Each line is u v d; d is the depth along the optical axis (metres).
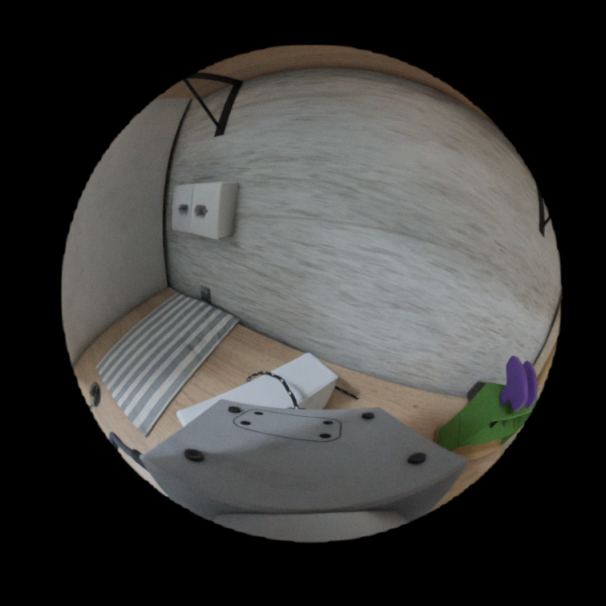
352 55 0.069
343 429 0.073
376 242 0.243
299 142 0.217
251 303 0.359
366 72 0.118
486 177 0.140
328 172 0.225
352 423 0.080
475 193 0.161
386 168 0.198
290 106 0.190
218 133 0.235
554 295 0.106
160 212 0.331
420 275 0.238
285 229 0.279
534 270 0.141
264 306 0.350
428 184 0.187
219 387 0.246
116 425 0.098
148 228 0.315
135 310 0.321
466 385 0.268
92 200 0.116
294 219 0.268
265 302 0.346
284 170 0.242
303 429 0.073
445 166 0.165
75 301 0.131
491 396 0.124
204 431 0.053
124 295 0.294
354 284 0.277
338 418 0.087
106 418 0.089
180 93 0.117
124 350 0.223
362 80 0.133
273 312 0.349
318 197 0.244
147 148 0.195
